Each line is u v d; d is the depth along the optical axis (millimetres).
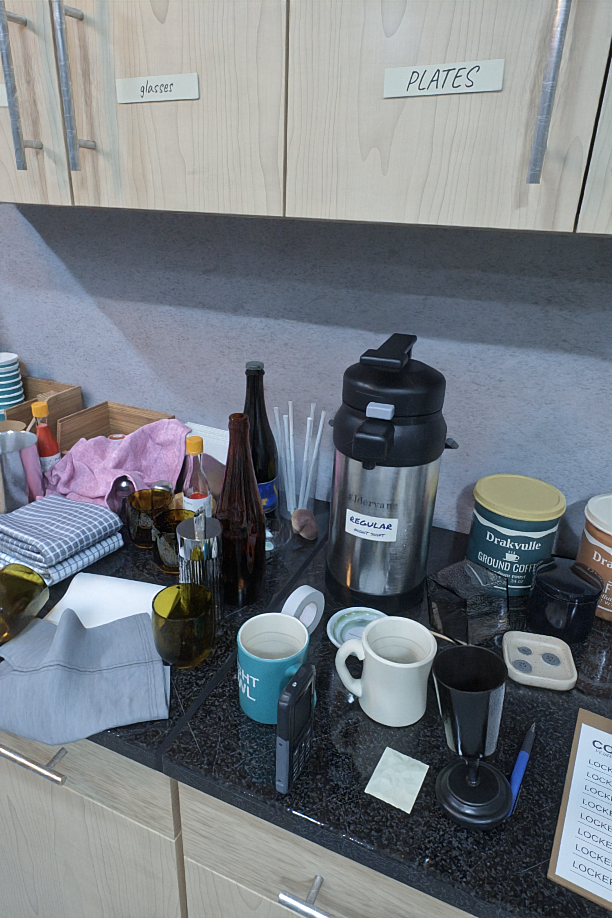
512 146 556
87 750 749
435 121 574
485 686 578
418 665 649
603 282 858
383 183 613
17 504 1052
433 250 935
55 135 748
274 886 686
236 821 670
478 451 1023
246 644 706
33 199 797
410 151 593
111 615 845
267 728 680
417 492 794
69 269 1235
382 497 789
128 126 704
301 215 660
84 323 1270
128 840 790
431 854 556
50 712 678
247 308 1102
